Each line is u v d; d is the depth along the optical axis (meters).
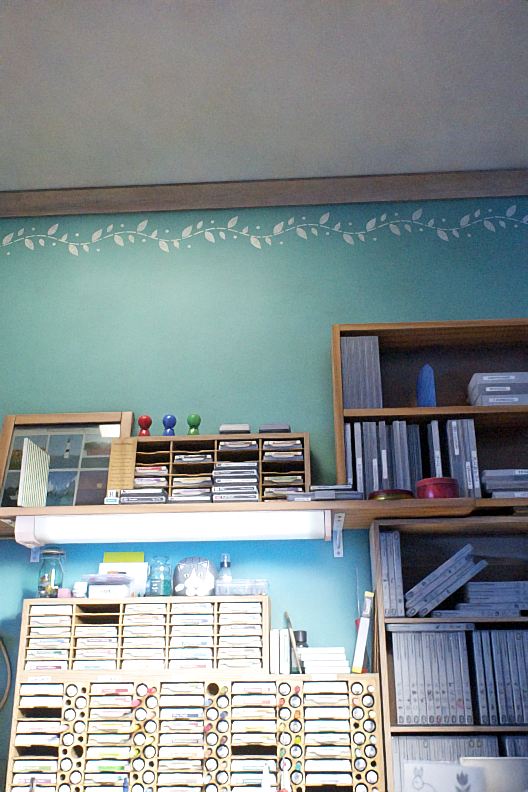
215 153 2.114
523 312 2.095
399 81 1.866
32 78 1.849
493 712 1.631
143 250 2.233
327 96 1.912
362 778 1.610
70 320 2.171
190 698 1.673
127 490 1.750
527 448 1.960
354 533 1.922
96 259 2.233
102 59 1.794
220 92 1.897
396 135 2.050
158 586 1.775
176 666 1.710
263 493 1.921
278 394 2.058
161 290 2.186
